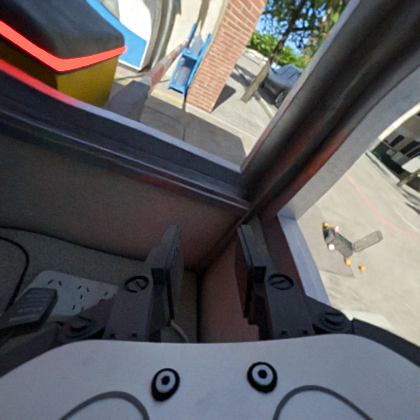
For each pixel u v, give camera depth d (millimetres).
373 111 214
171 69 4111
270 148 316
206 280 453
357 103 231
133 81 552
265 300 75
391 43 206
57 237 389
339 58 235
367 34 227
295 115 284
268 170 335
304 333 57
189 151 312
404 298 2561
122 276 400
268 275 82
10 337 240
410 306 2481
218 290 392
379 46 211
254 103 6433
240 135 3708
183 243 421
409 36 206
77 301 303
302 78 260
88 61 321
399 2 218
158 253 90
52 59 258
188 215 369
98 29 363
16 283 311
